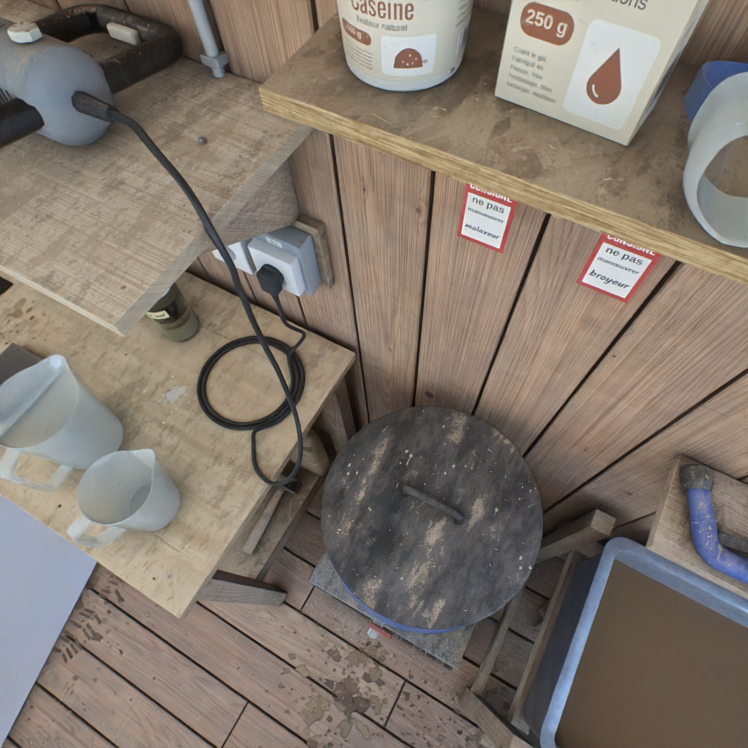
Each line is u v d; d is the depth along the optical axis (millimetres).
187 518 912
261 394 1021
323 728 1474
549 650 1117
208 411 1001
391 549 810
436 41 320
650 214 296
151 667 1555
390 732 1485
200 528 903
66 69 461
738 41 337
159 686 1532
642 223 293
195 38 579
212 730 1479
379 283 818
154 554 885
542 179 311
